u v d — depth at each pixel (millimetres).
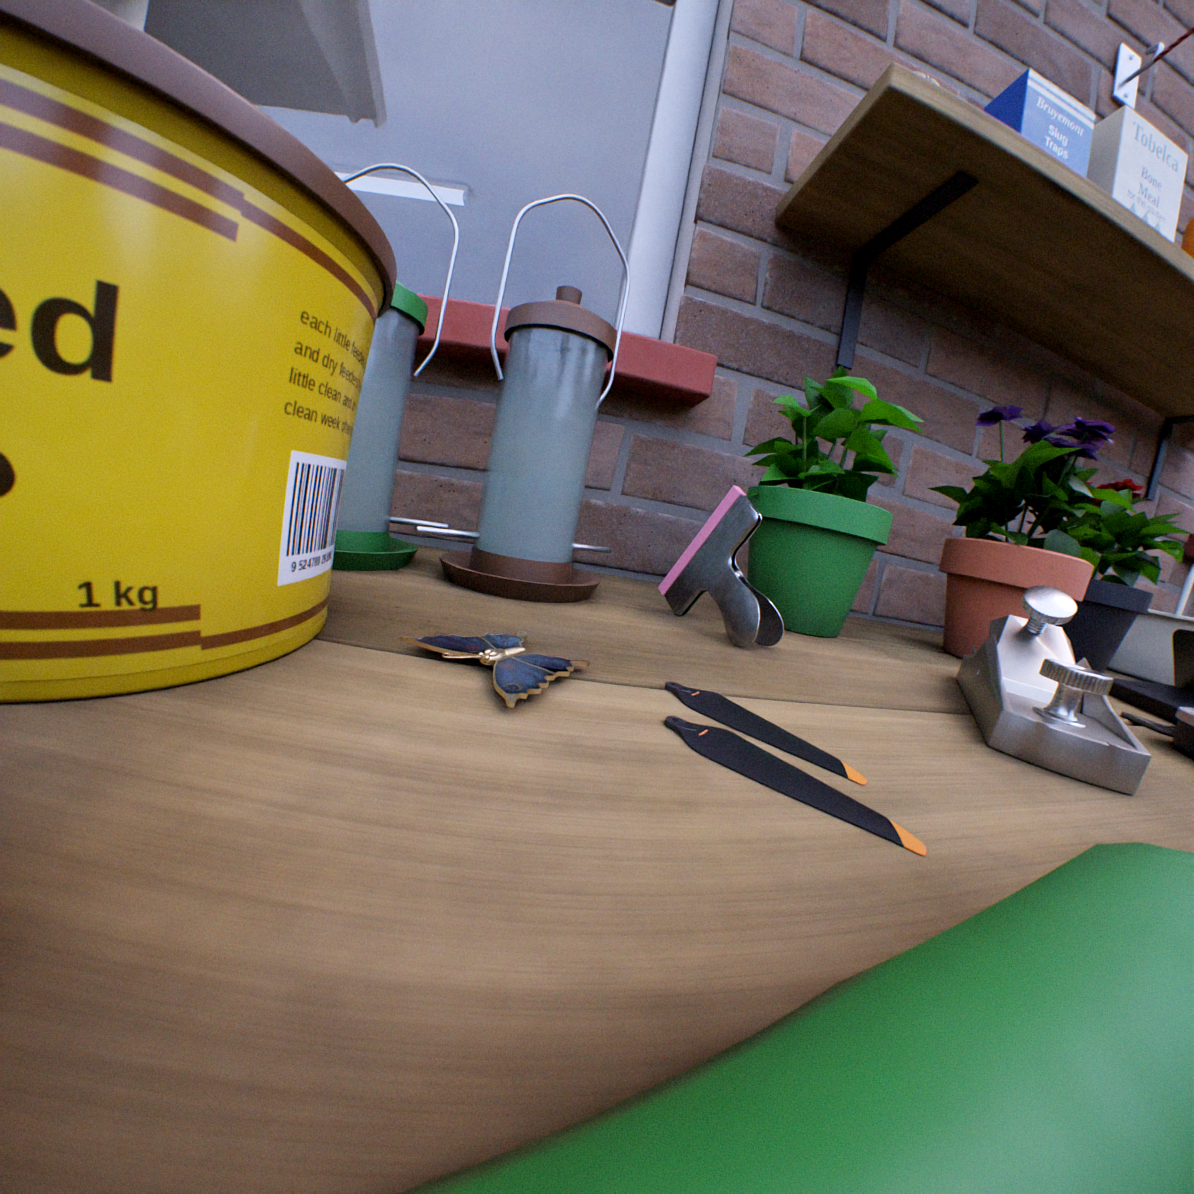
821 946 56
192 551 85
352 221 93
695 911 61
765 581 319
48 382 58
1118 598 336
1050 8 357
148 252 62
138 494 73
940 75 368
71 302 57
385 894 54
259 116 65
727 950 55
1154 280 292
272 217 77
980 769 123
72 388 61
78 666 72
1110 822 97
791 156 373
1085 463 493
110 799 54
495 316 244
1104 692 125
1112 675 408
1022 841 86
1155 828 95
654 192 445
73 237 54
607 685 151
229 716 84
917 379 440
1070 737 123
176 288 68
